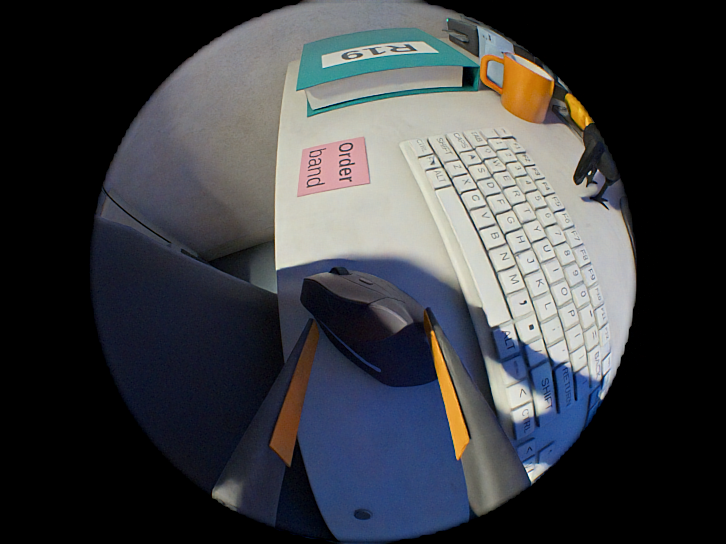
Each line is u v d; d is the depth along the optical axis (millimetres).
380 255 204
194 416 114
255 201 896
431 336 124
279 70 452
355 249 210
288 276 212
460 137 218
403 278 193
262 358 208
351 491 136
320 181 244
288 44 383
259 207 934
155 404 87
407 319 109
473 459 56
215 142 596
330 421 162
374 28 377
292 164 265
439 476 131
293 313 198
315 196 239
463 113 256
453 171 203
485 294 161
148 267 107
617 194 177
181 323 128
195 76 357
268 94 511
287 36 358
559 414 118
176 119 456
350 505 130
